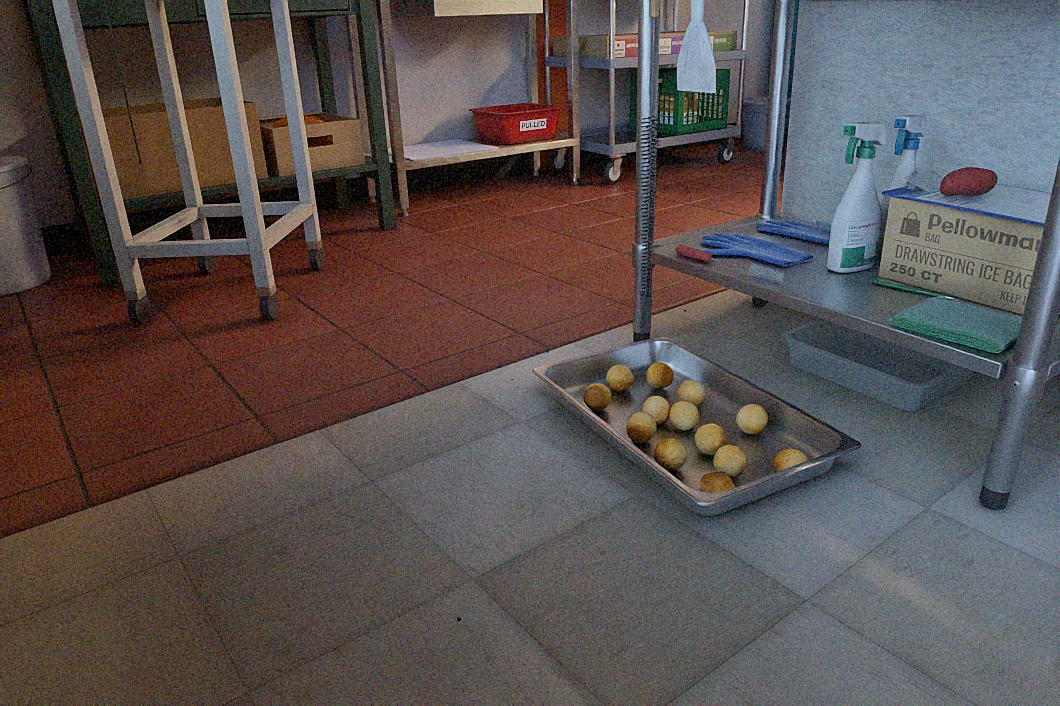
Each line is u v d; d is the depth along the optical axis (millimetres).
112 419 1434
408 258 2347
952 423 1328
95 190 2113
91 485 1223
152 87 2564
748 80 4195
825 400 1425
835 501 1131
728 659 861
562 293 1999
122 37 2465
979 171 1242
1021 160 1406
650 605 947
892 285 1306
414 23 3018
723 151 3569
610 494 1172
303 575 1021
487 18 3190
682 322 1810
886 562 1001
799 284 1345
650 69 1441
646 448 1290
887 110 1601
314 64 2849
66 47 1628
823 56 1692
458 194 3186
